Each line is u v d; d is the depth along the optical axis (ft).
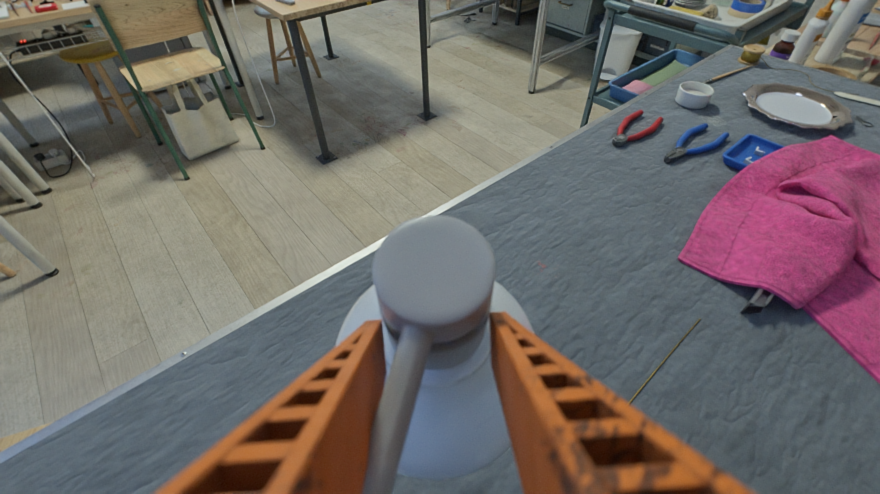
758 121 2.500
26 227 6.124
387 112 8.501
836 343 1.444
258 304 5.145
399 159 7.337
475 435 0.417
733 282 1.593
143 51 8.519
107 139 7.803
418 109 8.587
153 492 1.128
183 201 6.534
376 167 7.161
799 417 1.266
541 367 0.203
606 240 1.798
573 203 1.971
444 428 0.409
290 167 7.165
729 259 1.686
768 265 1.584
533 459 0.175
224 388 1.334
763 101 2.627
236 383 1.346
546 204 1.967
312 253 5.746
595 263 1.706
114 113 8.495
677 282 1.635
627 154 2.258
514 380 0.213
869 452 1.196
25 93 9.123
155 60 6.727
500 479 1.149
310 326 1.496
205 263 5.621
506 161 7.278
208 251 5.777
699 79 2.903
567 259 1.721
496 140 7.753
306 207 6.426
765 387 1.333
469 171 7.075
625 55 9.015
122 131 8.004
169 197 6.604
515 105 8.698
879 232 1.770
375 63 10.203
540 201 1.982
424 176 6.978
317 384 0.199
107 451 1.202
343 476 0.178
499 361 0.270
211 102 7.068
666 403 1.297
